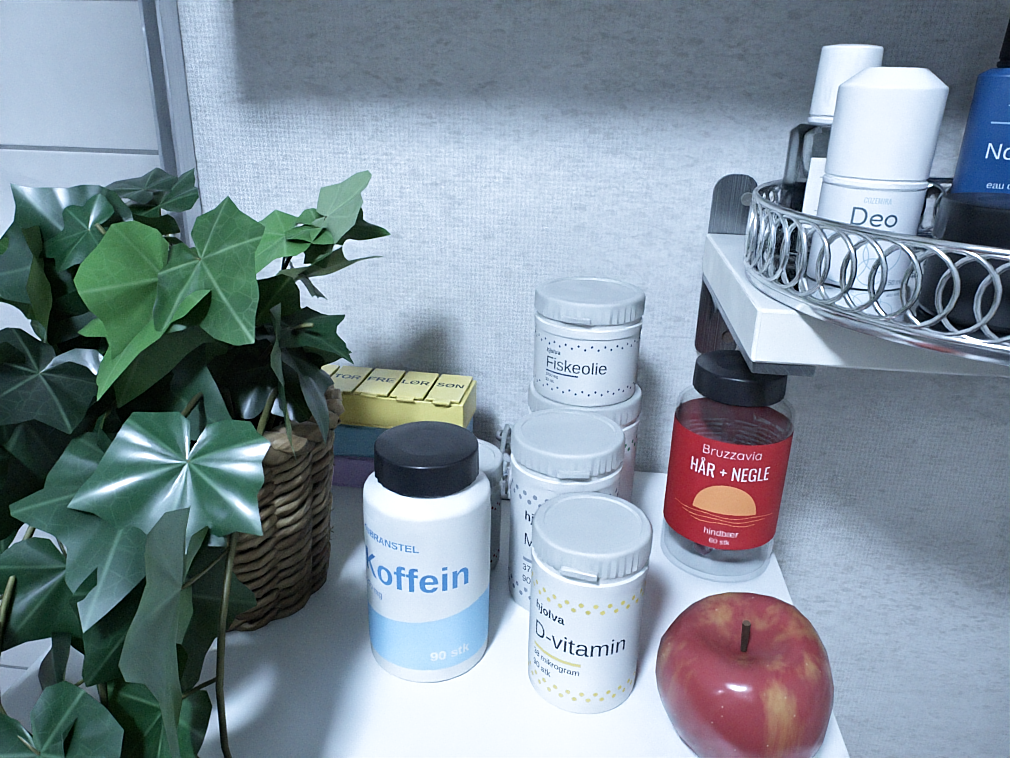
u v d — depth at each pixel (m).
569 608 0.330
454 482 0.336
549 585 0.334
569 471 0.376
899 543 0.598
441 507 0.335
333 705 0.352
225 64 0.527
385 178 0.542
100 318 0.289
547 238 0.544
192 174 0.417
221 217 0.300
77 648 0.266
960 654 0.628
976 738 0.656
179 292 0.298
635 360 0.444
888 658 0.638
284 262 0.405
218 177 0.556
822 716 0.298
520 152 0.524
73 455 0.266
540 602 0.342
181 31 0.522
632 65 0.496
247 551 0.376
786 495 0.594
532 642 0.357
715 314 0.529
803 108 0.493
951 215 0.309
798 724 0.291
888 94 0.331
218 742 0.332
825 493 0.590
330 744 0.332
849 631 0.633
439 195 0.542
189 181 0.414
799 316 0.352
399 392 0.505
